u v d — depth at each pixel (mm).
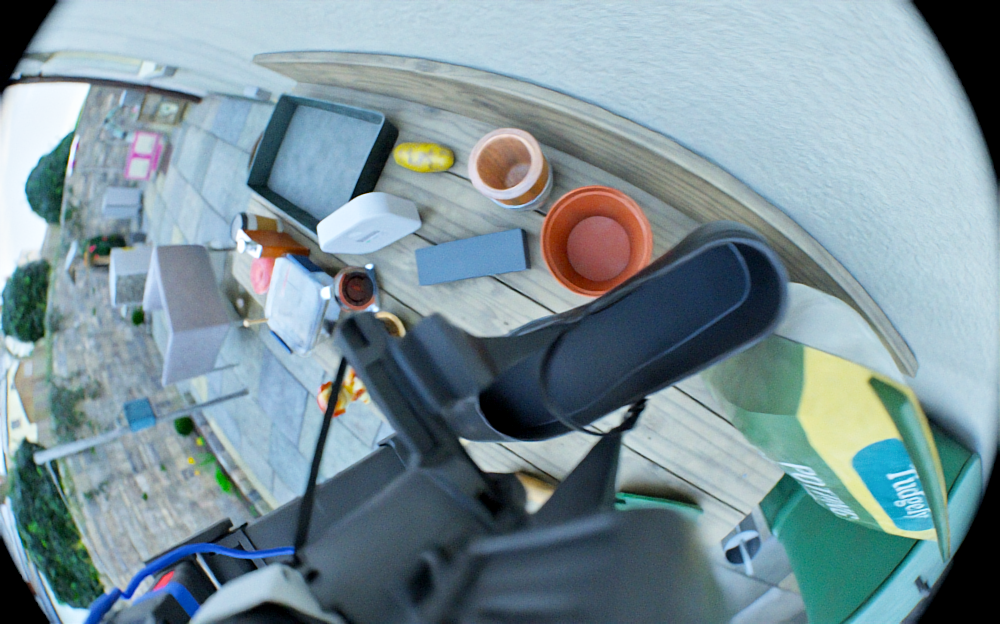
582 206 345
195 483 2335
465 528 82
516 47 215
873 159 70
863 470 67
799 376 101
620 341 192
